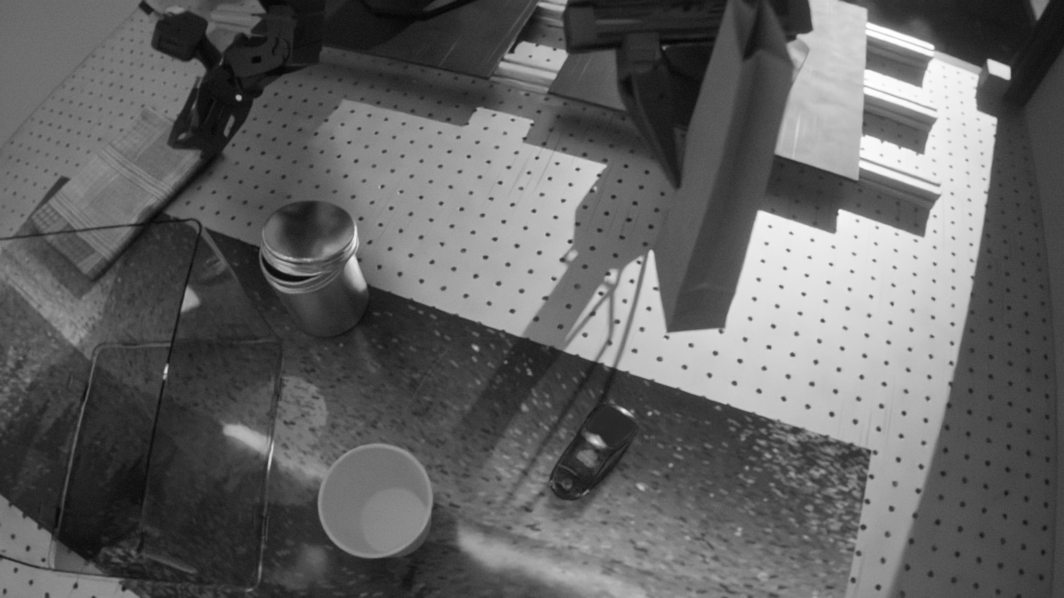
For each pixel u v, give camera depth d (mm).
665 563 527
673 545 535
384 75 847
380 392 610
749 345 635
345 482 512
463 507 554
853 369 619
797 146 727
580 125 792
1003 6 2100
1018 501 540
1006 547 517
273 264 553
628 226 711
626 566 527
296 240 558
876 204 730
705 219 342
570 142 776
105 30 926
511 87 829
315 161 766
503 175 750
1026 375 610
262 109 819
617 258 689
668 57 794
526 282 674
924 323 645
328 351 633
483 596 514
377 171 756
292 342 638
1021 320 645
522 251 694
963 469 560
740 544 534
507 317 653
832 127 745
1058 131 718
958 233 709
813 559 524
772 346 634
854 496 552
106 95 854
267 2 575
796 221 715
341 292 596
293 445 582
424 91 827
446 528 544
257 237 708
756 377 617
